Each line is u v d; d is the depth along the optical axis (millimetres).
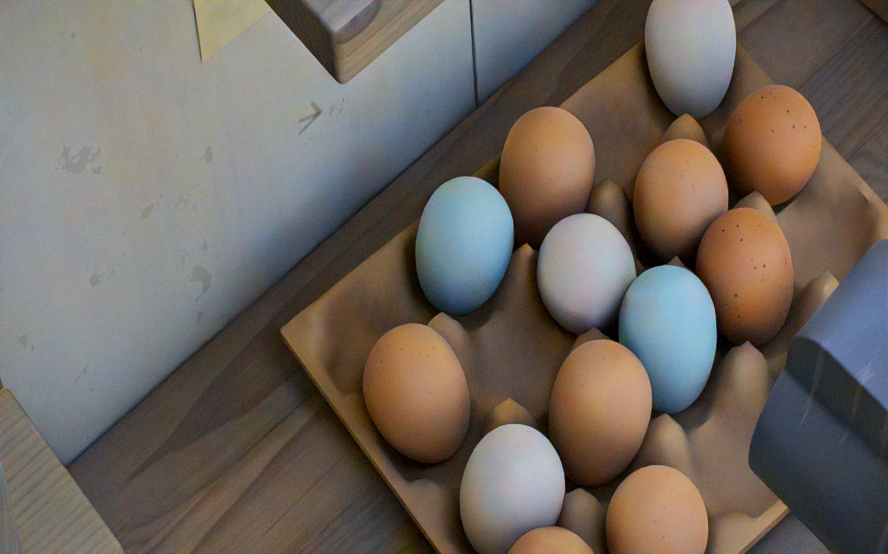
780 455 596
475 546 953
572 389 952
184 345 1030
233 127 971
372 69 1021
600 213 1025
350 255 1058
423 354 960
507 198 1025
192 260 1001
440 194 1003
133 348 1004
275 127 993
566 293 983
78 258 943
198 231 993
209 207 989
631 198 1054
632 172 1067
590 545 952
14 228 904
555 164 1009
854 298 578
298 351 1009
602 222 991
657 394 978
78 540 777
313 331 1013
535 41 1105
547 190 1012
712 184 999
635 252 1035
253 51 954
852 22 1108
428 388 957
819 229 1044
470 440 1000
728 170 1032
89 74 888
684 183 995
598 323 991
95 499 1002
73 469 1011
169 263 990
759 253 975
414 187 1075
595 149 1074
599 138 1076
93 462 1012
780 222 1039
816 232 1044
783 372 591
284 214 1032
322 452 1007
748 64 1072
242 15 934
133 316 991
